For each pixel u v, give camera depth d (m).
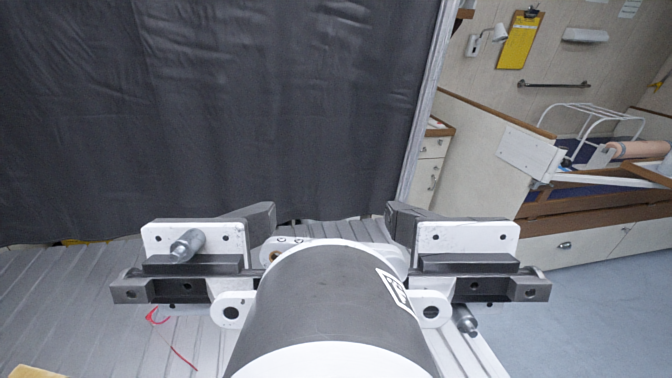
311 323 0.061
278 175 0.820
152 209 0.811
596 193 1.627
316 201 0.907
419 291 0.105
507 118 1.345
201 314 0.136
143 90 0.640
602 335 1.515
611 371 1.359
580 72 2.160
